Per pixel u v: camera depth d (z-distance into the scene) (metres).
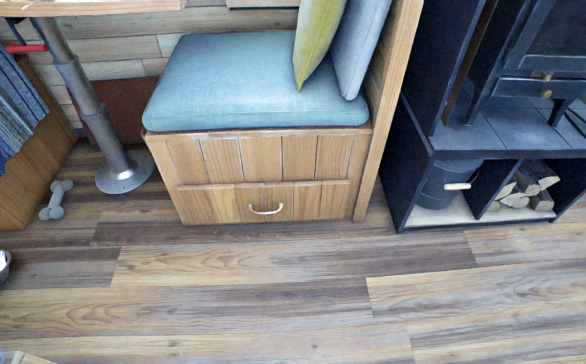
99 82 1.168
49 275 0.948
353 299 0.946
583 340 0.869
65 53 0.851
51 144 1.202
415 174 0.926
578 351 0.848
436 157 0.819
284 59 0.927
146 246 1.036
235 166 0.895
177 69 0.890
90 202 1.147
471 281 0.990
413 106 0.913
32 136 1.102
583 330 0.888
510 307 0.932
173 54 0.966
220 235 1.078
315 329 0.884
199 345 0.841
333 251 1.053
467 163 0.938
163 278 0.965
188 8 1.024
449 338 0.871
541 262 1.039
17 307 0.877
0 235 1.036
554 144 0.841
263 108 0.779
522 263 1.035
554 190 1.122
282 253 1.042
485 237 1.103
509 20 0.659
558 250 1.072
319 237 1.087
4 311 0.869
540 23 0.631
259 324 0.888
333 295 0.953
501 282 0.988
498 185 0.957
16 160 1.028
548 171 1.044
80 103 0.964
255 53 0.948
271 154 0.871
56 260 0.983
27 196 1.072
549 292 0.966
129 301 0.910
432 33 0.762
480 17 0.628
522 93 0.776
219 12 1.045
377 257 1.042
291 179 0.954
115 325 0.861
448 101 0.790
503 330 0.885
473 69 0.810
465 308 0.930
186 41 1.015
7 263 0.903
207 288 0.952
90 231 1.063
